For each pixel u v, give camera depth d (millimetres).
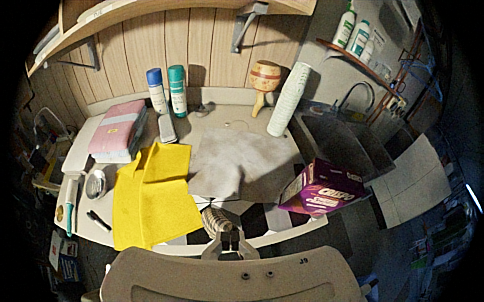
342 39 363
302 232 371
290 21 389
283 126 571
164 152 452
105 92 420
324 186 251
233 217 369
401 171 1030
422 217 1382
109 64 326
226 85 629
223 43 451
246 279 70
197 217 347
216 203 385
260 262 86
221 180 431
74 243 383
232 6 272
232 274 74
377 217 1320
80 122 446
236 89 635
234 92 647
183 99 512
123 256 59
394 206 1069
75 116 393
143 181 355
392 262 836
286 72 615
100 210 256
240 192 416
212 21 359
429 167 598
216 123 594
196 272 71
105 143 304
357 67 584
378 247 1044
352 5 214
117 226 253
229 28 399
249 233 348
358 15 293
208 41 429
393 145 1605
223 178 437
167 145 458
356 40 359
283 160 531
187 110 590
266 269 79
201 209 365
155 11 234
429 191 558
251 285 65
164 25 312
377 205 1365
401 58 435
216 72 560
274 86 486
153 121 535
